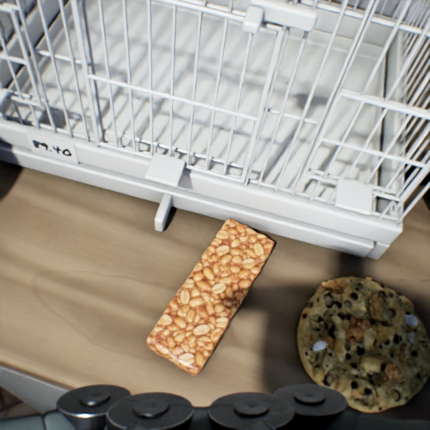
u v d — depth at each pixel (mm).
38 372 321
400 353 339
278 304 365
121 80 457
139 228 385
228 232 374
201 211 388
